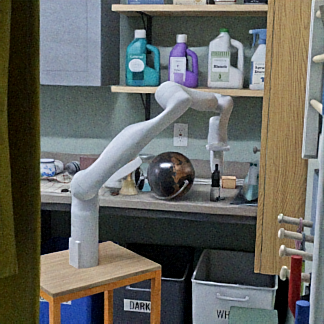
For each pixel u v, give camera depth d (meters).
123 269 1.875
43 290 1.716
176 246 2.751
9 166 0.353
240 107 2.647
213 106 2.001
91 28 2.403
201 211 2.190
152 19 2.655
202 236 2.791
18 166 0.384
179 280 2.319
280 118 1.667
